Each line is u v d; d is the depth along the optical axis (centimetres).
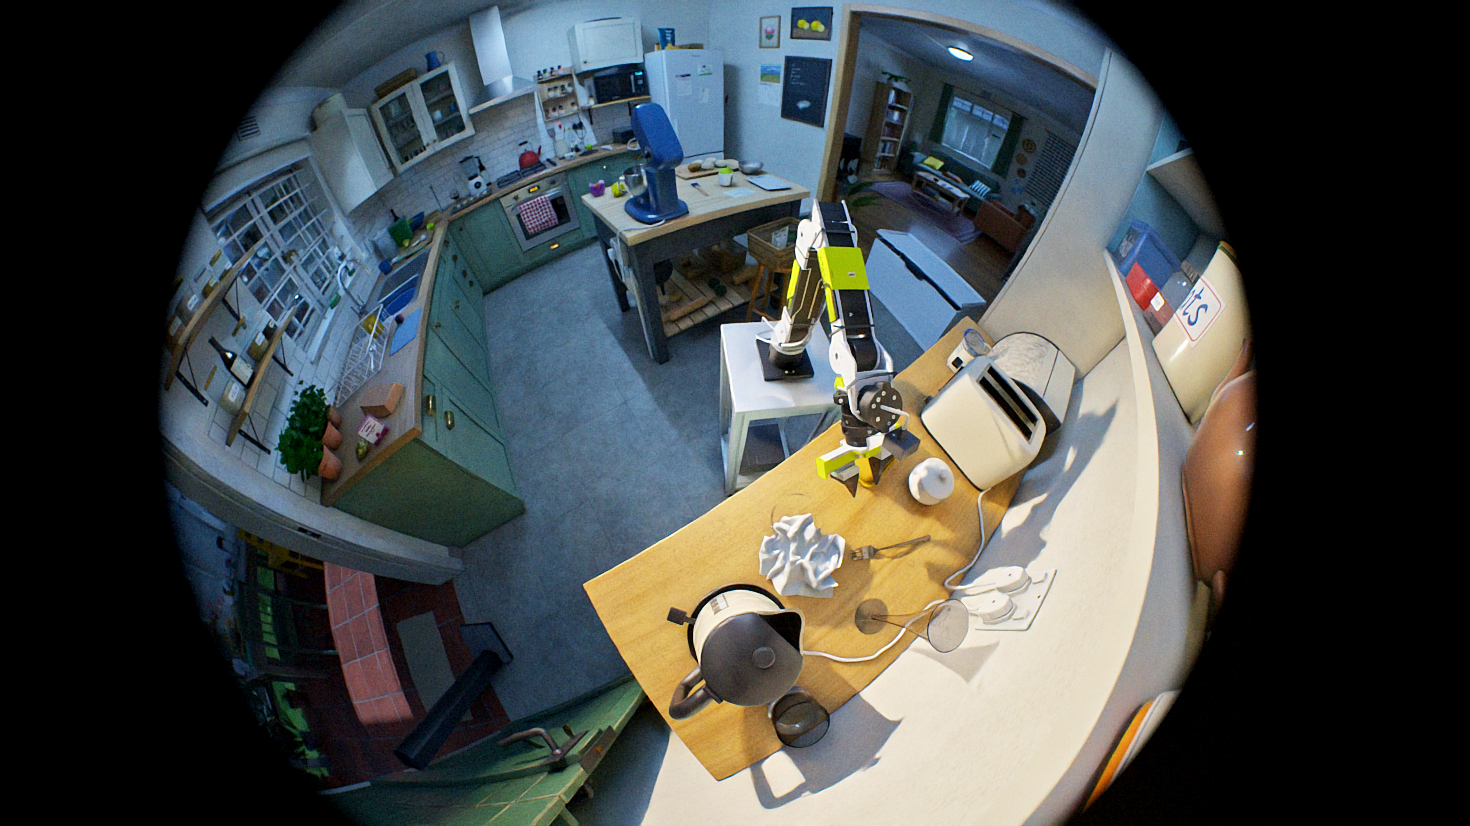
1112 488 21.5
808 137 196.8
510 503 130.4
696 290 195.7
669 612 45.0
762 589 48.2
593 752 29.6
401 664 87.3
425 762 28.2
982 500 55.0
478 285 226.8
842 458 47.9
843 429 48.9
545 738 29.3
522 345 206.8
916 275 215.5
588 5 106.9
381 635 93.6
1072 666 9.9
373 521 77.7
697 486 151.8
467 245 197.9
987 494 55.5
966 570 47.5
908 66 261.1
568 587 125.4
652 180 102.6
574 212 236.0
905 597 46.7
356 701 57.6
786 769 27.3
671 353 196.4
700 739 35.3
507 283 253.8
